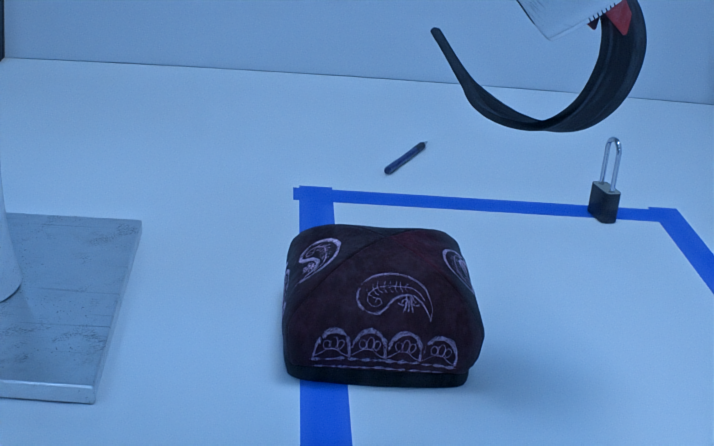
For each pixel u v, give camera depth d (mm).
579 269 1130
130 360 886
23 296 936
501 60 1761
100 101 1531
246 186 1271
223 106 1553
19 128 1397
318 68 1751
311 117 1537
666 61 1776
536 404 875
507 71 1769
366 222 1200
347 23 1724
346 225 944
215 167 1320
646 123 1662
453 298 868
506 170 1399
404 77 1765
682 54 1772
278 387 869
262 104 1576
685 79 1790
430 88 1733
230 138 1425
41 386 810
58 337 876
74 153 1326
